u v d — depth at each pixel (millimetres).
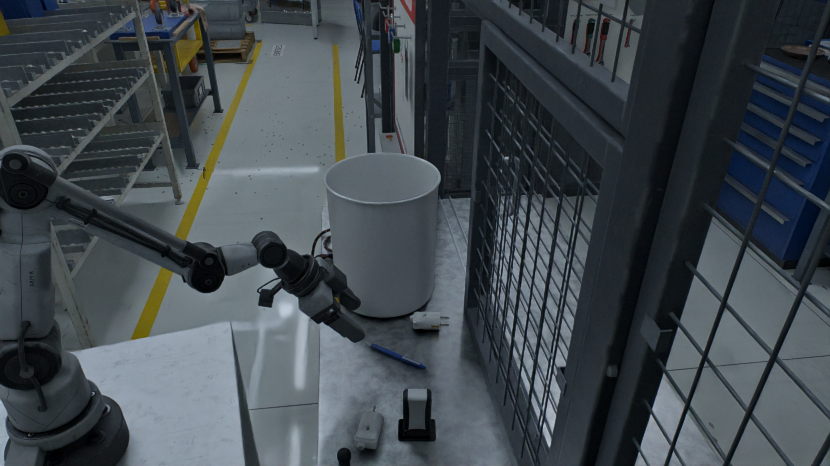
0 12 2510
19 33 2590
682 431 981
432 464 921
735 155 3426
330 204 1139
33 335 754
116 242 762
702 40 390
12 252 702
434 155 1613
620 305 505
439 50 1465
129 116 4502
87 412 837
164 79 5078
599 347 549
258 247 873
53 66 2189
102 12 2759
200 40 6220
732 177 3464
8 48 2276
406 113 1860
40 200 673
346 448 870
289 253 907
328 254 1403
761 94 3183
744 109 382
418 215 1115
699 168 402
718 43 371
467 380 1076
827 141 2768
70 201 707
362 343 1159
